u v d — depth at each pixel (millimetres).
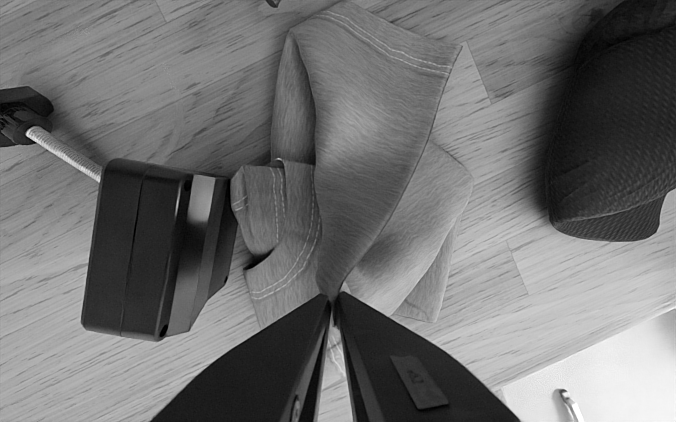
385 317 73
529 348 170
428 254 141
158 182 88
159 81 150
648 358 1152
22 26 146
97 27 147
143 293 91
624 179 124
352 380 75
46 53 148
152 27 148
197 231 101
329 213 121
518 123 158
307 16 150
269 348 57
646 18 120
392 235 137
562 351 171
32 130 135
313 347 65
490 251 164
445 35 152
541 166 160
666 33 114
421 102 147
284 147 143
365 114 139
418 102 147
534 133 158
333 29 134
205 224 103
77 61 148
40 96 137
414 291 157
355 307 83
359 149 141
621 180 125
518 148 159
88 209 156
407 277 130
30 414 165
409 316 160
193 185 97
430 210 143
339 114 131
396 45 149
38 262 157
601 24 136
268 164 140
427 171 143
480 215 162
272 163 139
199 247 103
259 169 135
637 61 118
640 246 166
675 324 1142
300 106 144
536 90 156
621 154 122
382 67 147
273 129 143
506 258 165
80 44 148
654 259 167
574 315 169
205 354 165
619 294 169
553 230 164
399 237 137
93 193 155
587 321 170
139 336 93
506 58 154
